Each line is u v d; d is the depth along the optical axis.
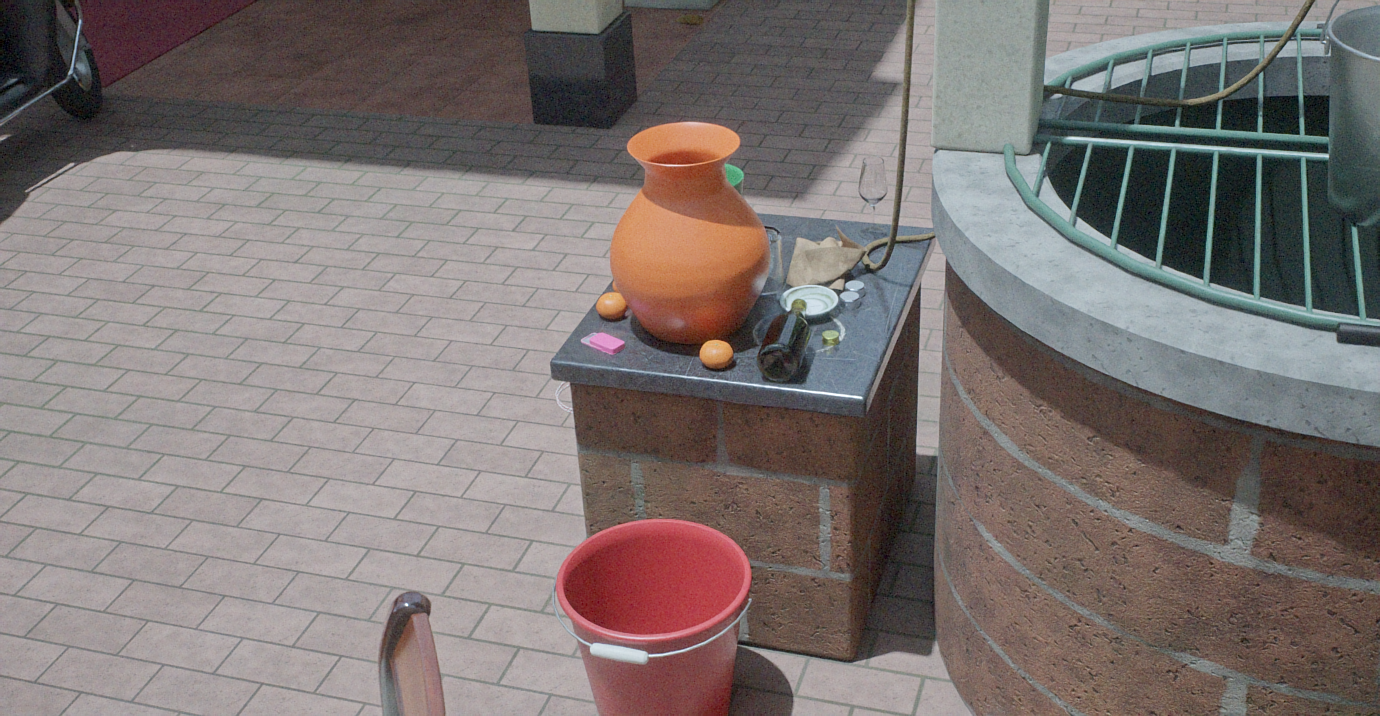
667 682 2.393
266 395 3.554
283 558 3.017
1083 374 2.017
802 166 4.525
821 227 2.882
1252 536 1.943
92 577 2.996
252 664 2.753
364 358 3.679
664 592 2.625
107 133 5.039
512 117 4.980
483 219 4.320
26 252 4.285
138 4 6.246
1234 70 2.686
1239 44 2.714
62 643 2.829
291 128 4.994
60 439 3.435
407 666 1.526
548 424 3.387
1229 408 1.848
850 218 4.206
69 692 2.713
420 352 3.691
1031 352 2.095
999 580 2.343
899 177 2.532
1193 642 2.070
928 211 4.220
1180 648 2.088
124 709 2.669
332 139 4.894
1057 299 1.973
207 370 3.668
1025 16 2.233
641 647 2.342
